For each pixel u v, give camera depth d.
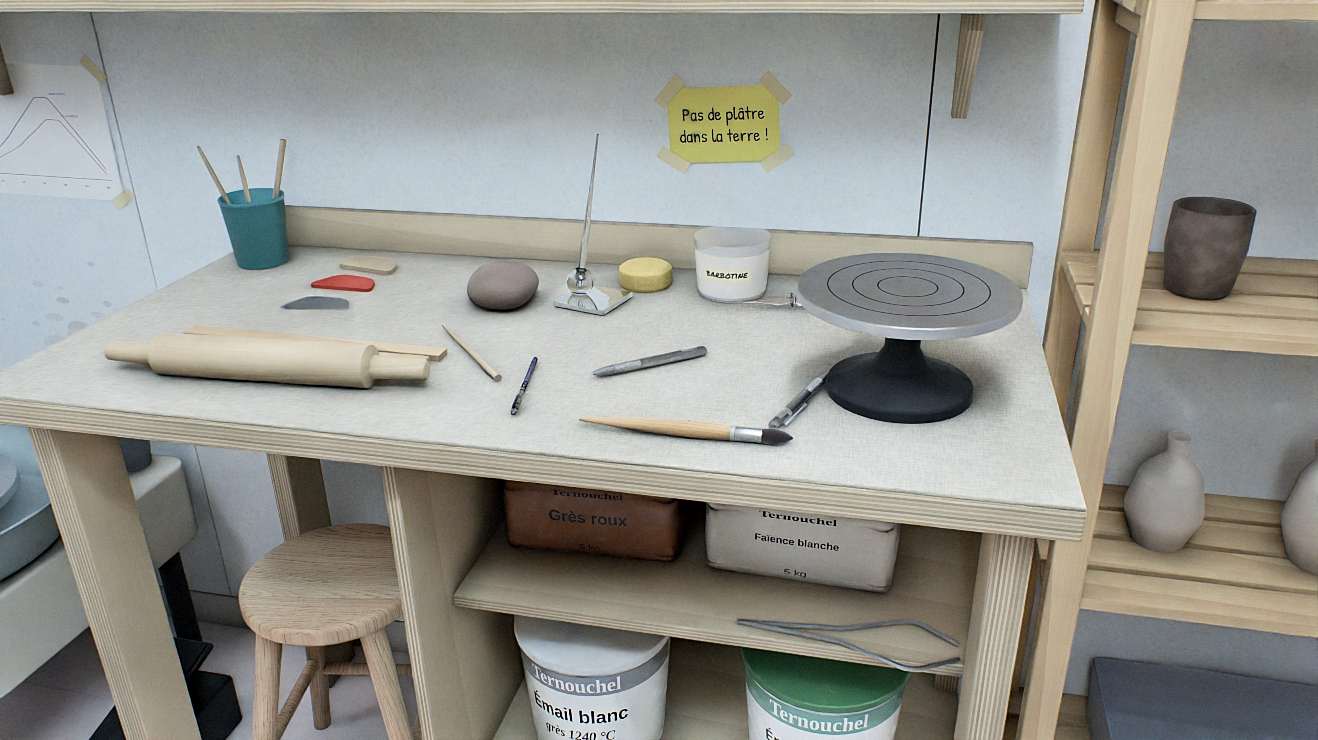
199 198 1.590
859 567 1.216
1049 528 0.865
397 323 1.261
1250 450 1.364
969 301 0.971
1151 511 1.235
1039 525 0.866
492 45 1.378
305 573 1.432
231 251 1.618
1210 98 1.200
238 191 1.479
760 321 1.242
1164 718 1.510
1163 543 1.249
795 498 0.912
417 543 1.137
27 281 1.742
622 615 1.203
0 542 1.403
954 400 1.005
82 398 1.084
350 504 1.780
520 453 0.964
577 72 1.366
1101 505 1.362
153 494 1.698
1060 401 1.363
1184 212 1.089
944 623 1.177
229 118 1.519
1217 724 1.494
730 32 1.298
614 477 0.948
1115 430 1.397
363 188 1.515
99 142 1.588
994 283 1.015
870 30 1.257
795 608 1.208
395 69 1.425
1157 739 1.477
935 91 1.269
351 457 1.013
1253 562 1.239
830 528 1.204
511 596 1.240
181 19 1.470
